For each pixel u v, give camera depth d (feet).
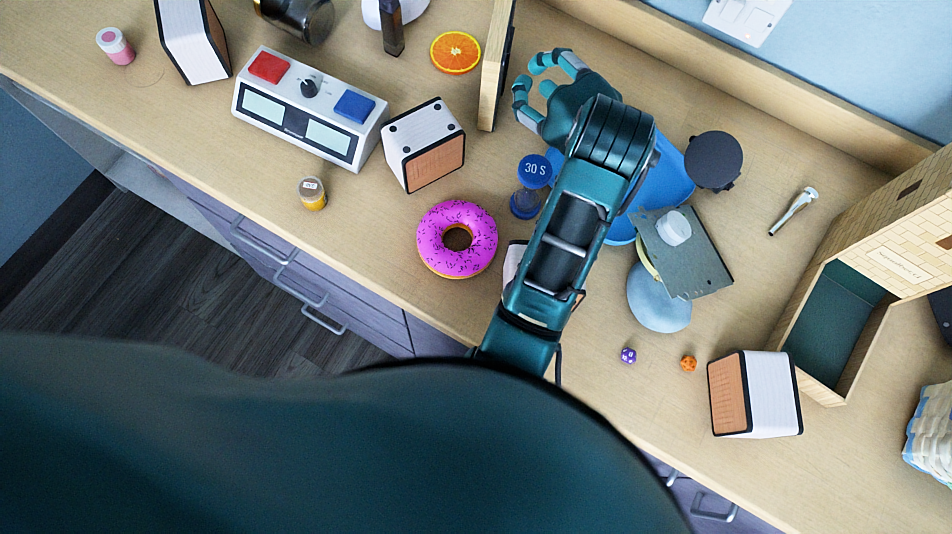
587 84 1.990
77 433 0.235
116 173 5.317
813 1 2.373
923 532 2.254
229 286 5.419
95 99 2.670
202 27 2.483
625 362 2.373
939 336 2.533
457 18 2.957
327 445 0.310
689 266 2.380
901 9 2.229
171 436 0.265
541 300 1.734
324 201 2.523
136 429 0.254
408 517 0.272
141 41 2.792
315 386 0.399
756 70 2.694
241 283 5.436
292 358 5.232
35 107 4.401
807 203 2.645
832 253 2.431
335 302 4.036
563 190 1.653
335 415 0.337
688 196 2.593
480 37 2.925
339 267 2.494
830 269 2.556
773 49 2.649
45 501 0.211
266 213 2.532
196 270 5.451
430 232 2.426
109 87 2.696
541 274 1.745
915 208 1.995
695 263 2.411
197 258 5.492
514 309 1.751
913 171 2.209
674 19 2.749
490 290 2.477
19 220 4.951
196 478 0.239
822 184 2.758
